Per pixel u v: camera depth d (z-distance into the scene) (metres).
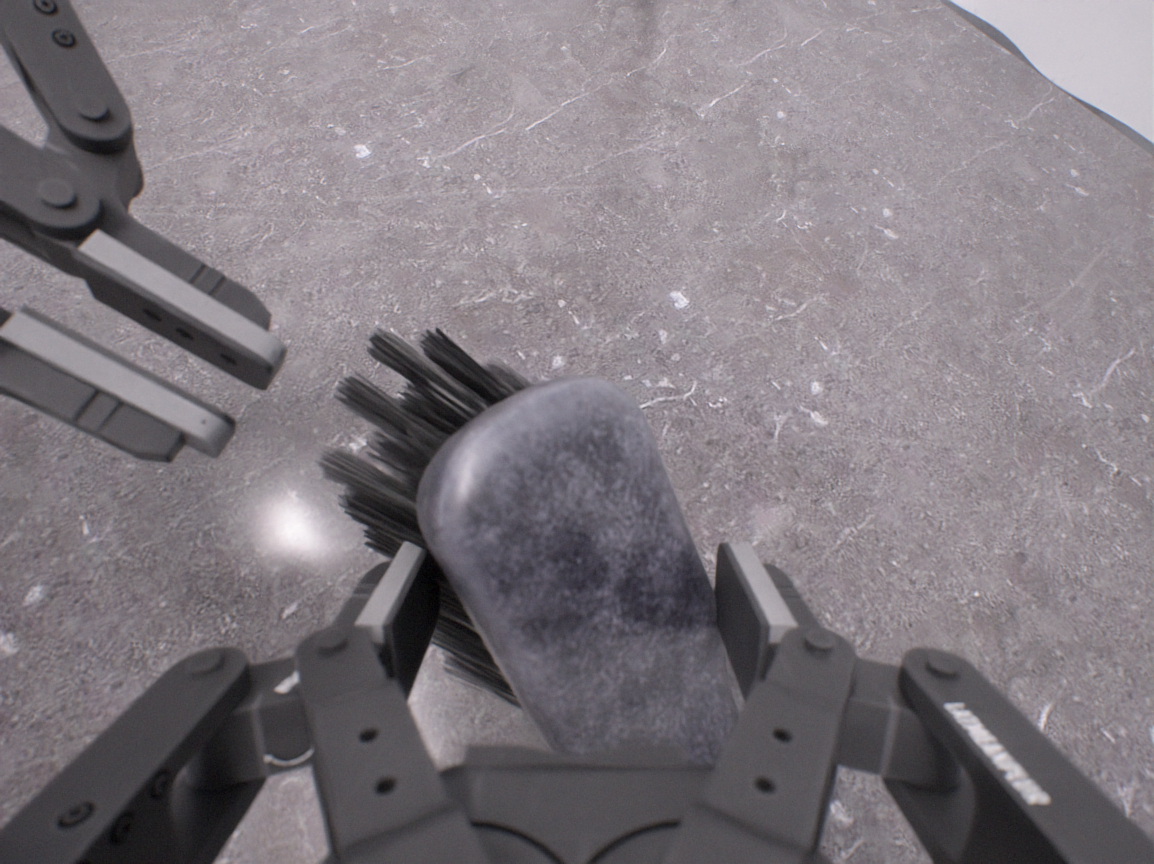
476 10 0.480
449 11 0.476
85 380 0.110
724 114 0.447
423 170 0.392
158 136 0.385
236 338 0.122
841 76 0.482
